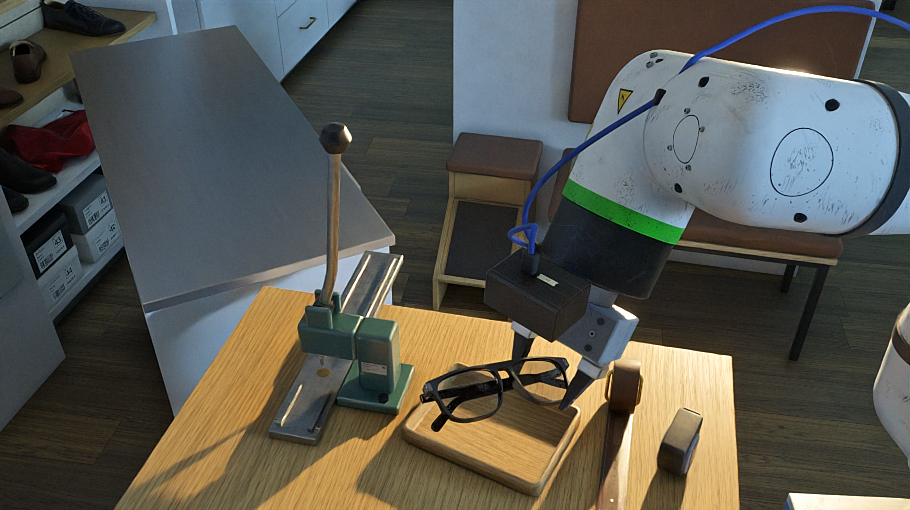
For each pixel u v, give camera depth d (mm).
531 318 610
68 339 2627
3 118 2340
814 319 2707
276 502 1024
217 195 1631
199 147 1787
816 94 514
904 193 526
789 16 615
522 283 612
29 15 2808
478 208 2719
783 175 504
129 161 1738
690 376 1200
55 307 2599
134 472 2205
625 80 645
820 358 2559
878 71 4282
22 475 2197
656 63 629
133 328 2669
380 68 4308
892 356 1013
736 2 2355
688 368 1214
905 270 2920
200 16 3213
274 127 1861
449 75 4239
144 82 2052
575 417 1103
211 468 1066
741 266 2912
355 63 4360
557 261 668
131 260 1459
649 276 664
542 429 1110
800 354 2574
